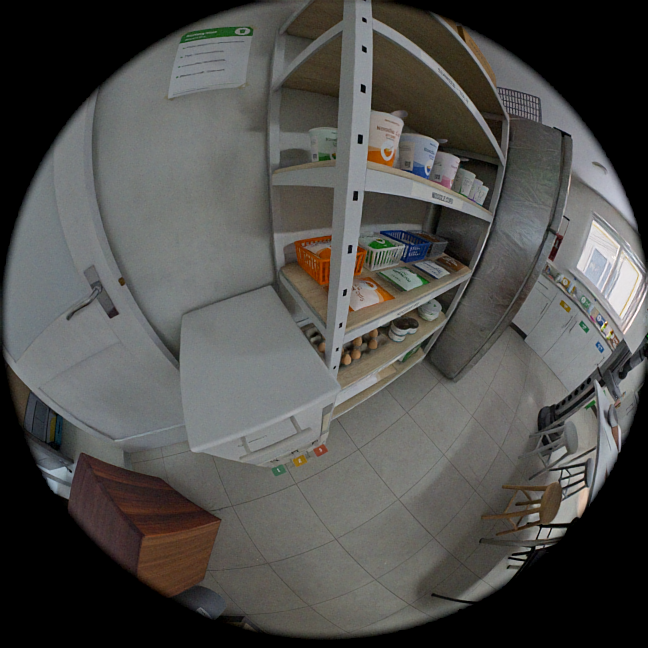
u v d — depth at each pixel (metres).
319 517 0.546
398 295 0.503
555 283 0.907
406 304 0.494
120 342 0.309
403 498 0.602
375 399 1.092
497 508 0.339
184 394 0.287
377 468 0.758
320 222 0.605
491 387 1.075
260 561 0.283
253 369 0.353
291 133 0.348
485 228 0.582
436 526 0.413
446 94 0.137
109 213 0.195
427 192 0.259
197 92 0.127
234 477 0.664
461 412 0.963
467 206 0.361
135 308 0.310
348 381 0.663
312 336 0.822
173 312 0.493
